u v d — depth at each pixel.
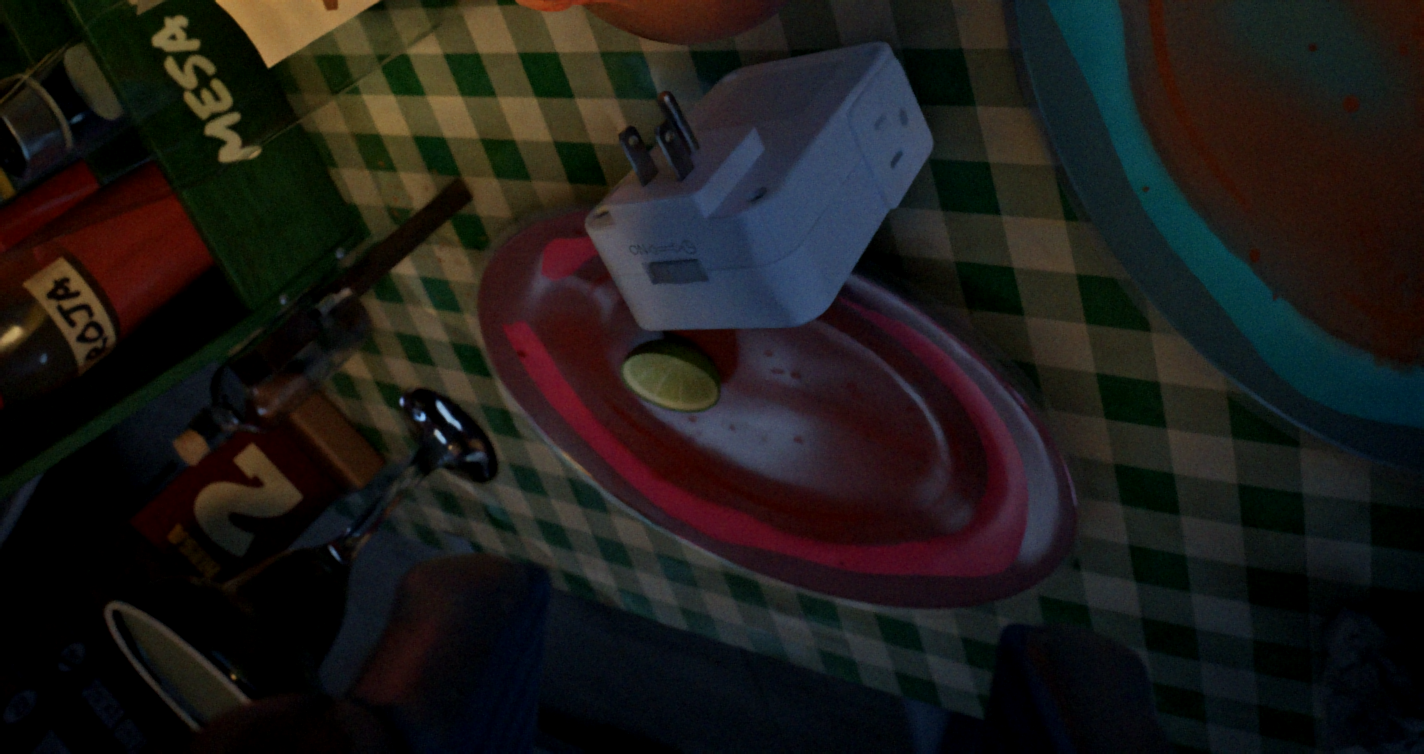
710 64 0.372
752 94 0.336
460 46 0.429
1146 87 0.288
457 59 0.433
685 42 0.283
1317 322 0.296
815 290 0.275
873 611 0.477
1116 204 0.300
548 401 0.487
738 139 0.290
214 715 0.488
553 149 0.432
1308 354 0.297
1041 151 0.326
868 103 0.307
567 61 0.405
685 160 0.283
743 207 0.268
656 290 0.294
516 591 0.098
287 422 0.619
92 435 0.434
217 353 0.466
